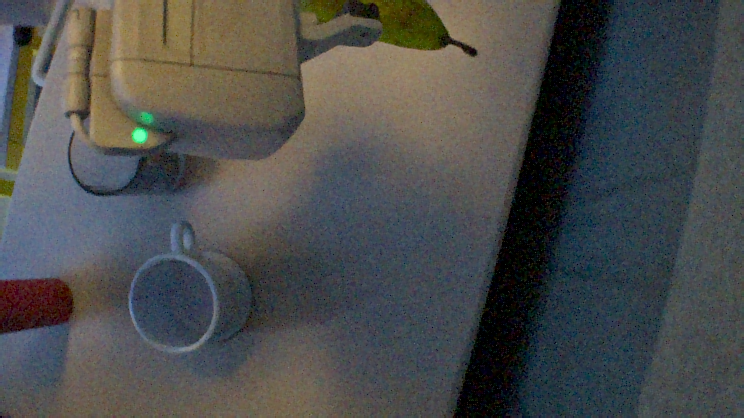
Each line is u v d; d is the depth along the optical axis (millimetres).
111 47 189
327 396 548
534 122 1133
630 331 329
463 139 576
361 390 549
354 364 552
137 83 187
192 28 207
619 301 365
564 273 544
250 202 571
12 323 454
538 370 530
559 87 908
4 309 440
